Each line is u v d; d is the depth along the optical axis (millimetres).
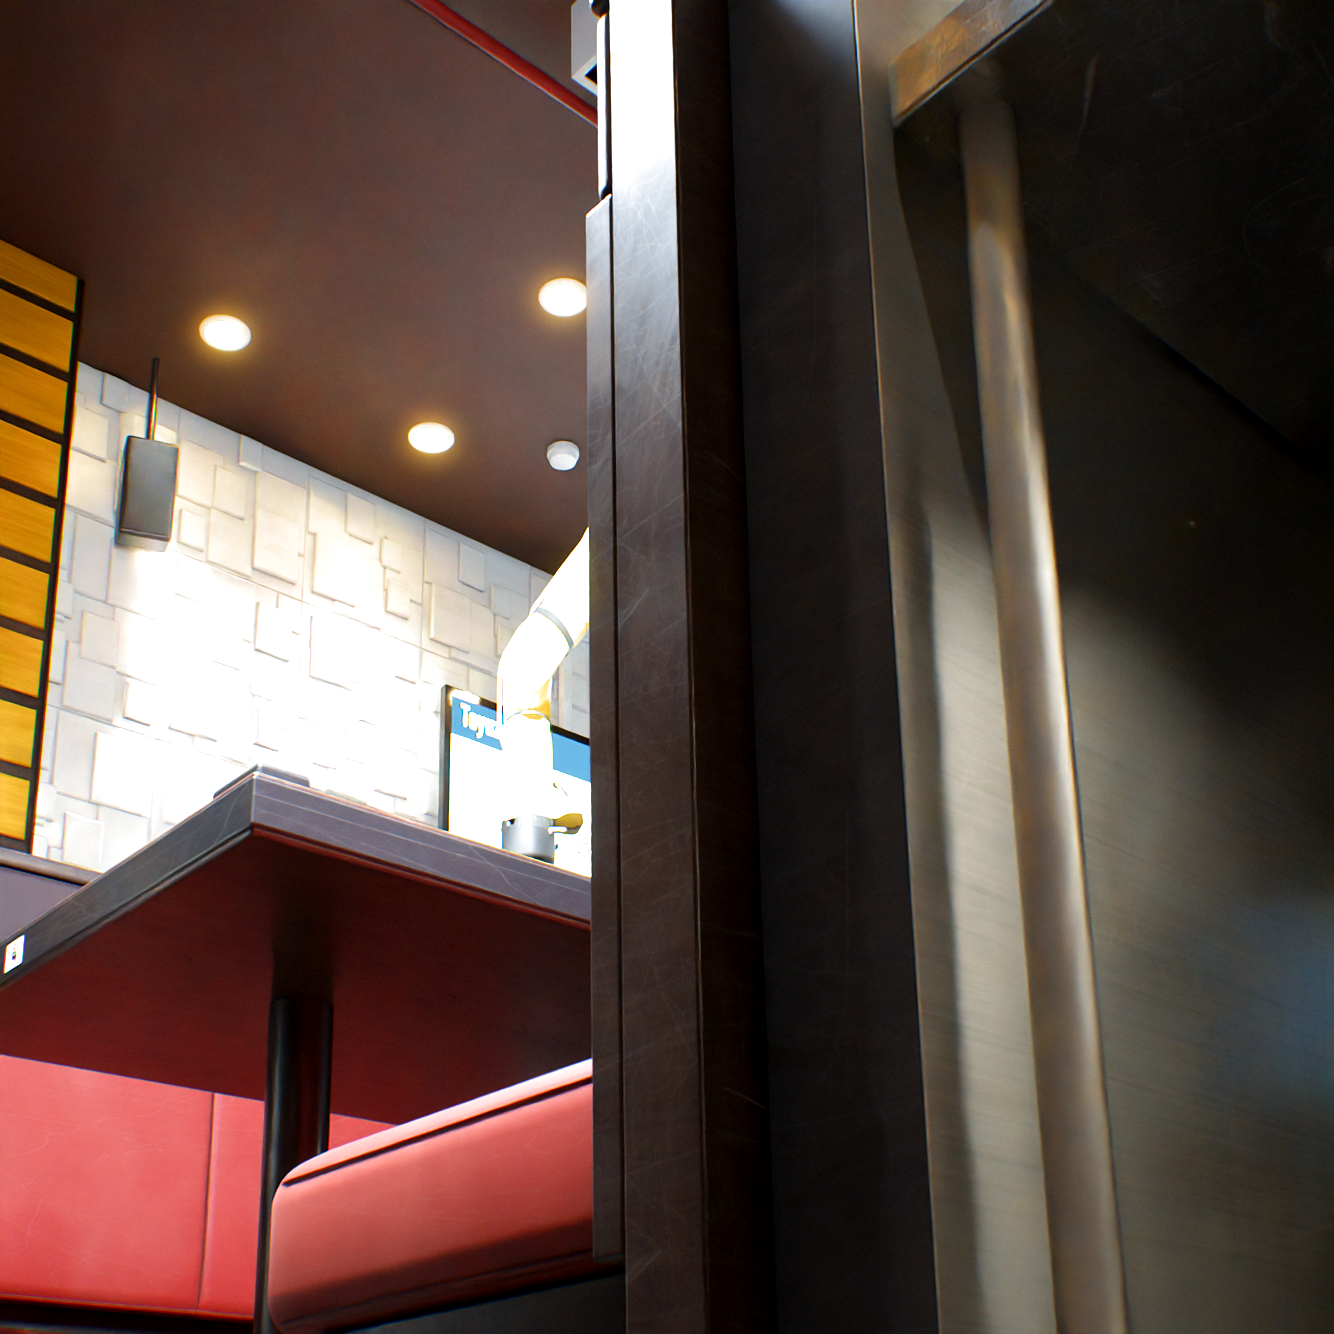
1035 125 1128
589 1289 1075
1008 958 1011
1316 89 1106
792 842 1042
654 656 1096
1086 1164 906
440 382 5615
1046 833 961
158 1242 2760
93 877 2865
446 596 6275
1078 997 933
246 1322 2895
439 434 5847
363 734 5879
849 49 1140
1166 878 1158
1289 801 1311
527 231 4999
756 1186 1002
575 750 6406
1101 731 1144
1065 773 972
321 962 1868
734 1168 994
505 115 4603
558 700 6567
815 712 1048
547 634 2402
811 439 1097
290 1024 1962
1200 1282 1072
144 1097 2799
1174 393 1338
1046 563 1011
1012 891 1030
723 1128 995
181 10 4272
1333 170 1171
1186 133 1137
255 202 4868
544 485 6154
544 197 4878
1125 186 1180
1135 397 1291
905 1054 945
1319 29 1063
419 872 1665
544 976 1929
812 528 1081
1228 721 1273
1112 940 1094
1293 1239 1163
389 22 4321
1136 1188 1047
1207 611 1291
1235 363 1356
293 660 5773
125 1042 2119
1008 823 1044
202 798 5389
